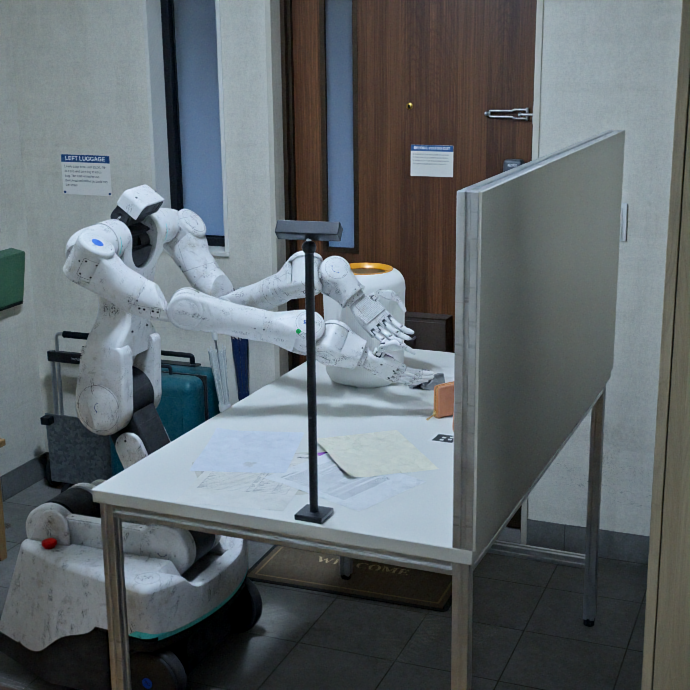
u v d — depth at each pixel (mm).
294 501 2450
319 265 3031
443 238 4074
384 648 3443
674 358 1910
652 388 3817
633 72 3604
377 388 3214
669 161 3628
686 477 1951
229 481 2558
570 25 3638
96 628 3105
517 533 4214
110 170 4361
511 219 2225
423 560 2265
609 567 3944
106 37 4234
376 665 3352
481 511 2218
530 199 2342
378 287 3131
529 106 3857
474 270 2073
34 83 4390
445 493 2483
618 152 3149
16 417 4594
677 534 1980
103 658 3100
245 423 2939
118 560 2585
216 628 3334
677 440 1941
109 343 3073
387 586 3806
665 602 2017
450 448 2749
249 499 2460
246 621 3540
